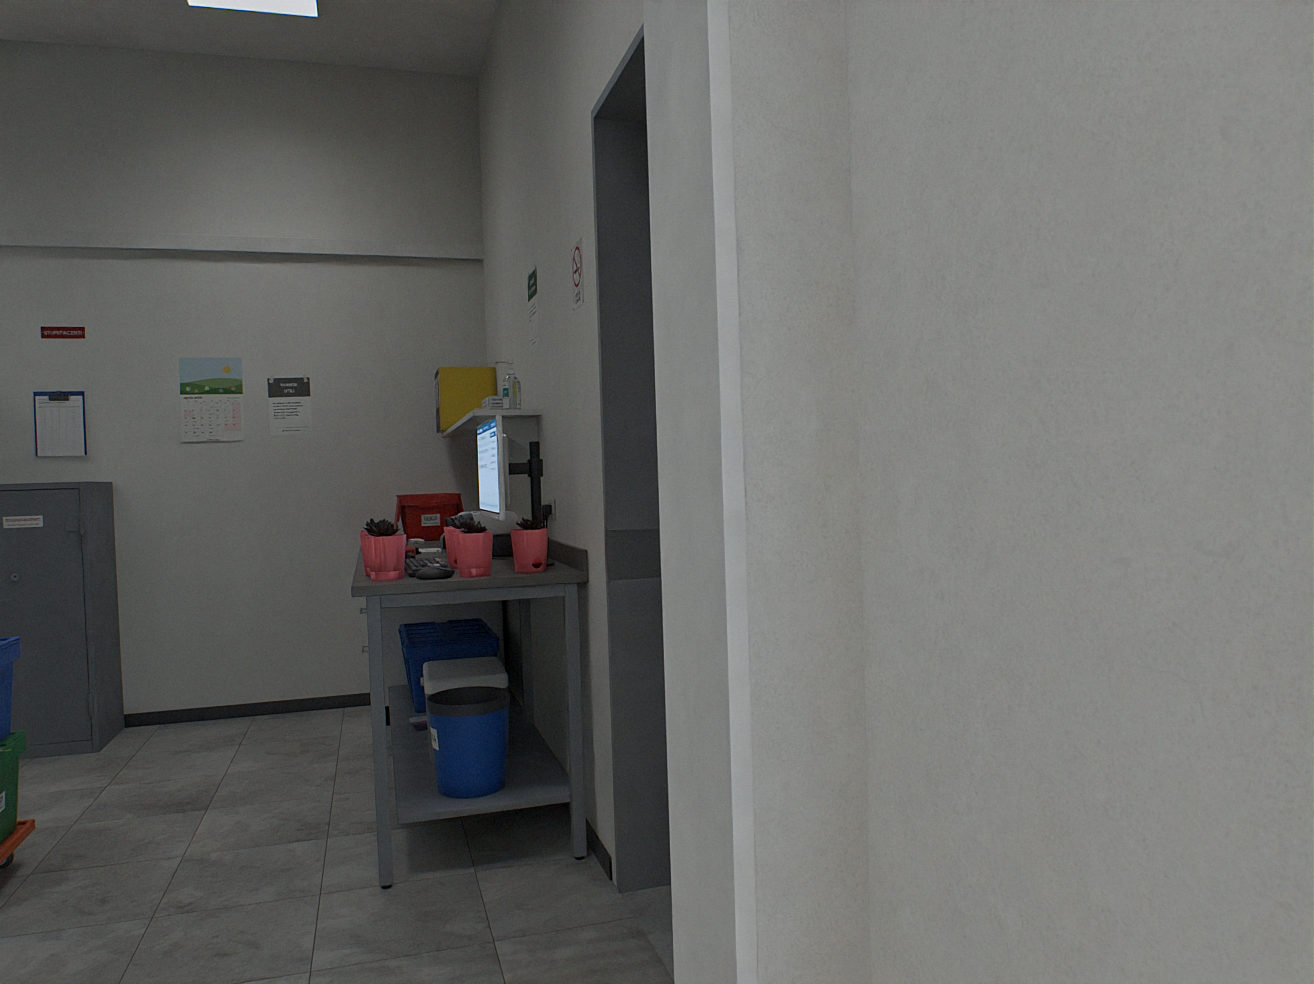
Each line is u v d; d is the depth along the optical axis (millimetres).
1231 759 701
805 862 1219
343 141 4868
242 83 4715
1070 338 852
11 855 2861
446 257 4998
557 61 3017
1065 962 884
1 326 4404
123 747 4228
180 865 2871
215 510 4705
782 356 1200
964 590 1023
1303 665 642
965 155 990
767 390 1195
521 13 3655
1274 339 655
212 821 3254
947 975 1076
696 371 1251
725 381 1173
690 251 1256
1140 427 777
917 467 1104
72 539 4114
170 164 4620
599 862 2815
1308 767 640
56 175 4466
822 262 1216
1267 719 670
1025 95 895
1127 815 804
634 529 2609
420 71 4979
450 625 4417
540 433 3565
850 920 1240
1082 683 853
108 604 4399
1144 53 753
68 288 4490
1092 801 845
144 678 4613
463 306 5067
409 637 4076
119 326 4561
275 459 4789
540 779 3023
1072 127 837
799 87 1203
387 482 4958
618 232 2585
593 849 2890
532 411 3502
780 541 1202
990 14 939
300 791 3561
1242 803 692
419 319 4998
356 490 4911
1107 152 798
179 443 4651
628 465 2601
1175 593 748
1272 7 642
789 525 1206
